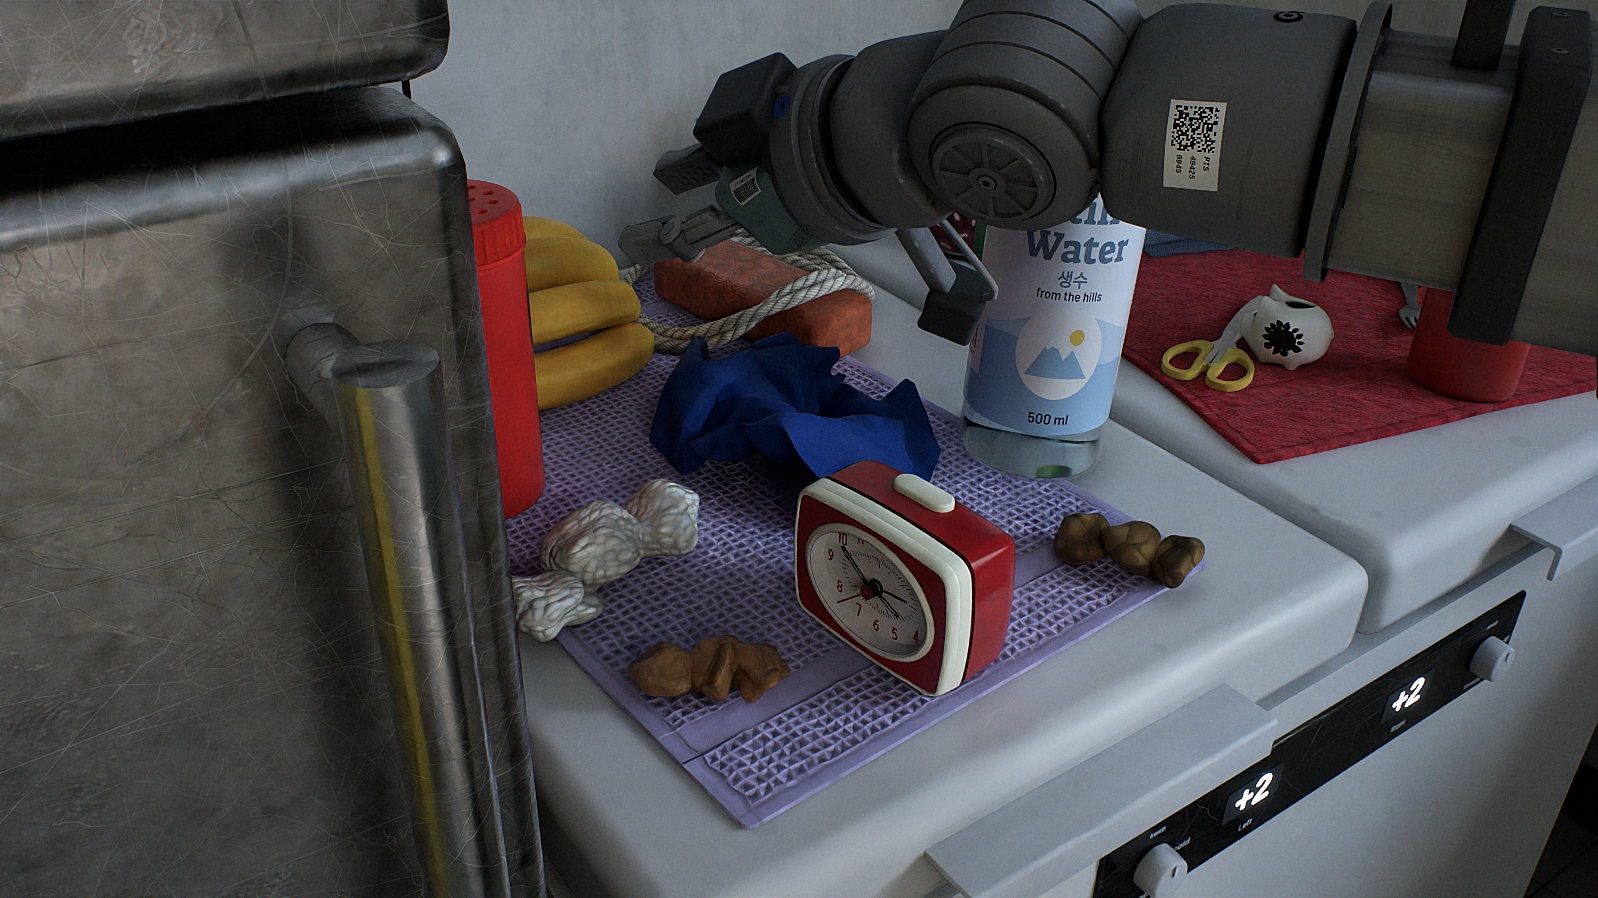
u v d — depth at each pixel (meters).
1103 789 0.633
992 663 0.669
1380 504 0.805
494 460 0.371
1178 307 1.025
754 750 0.614
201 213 0.295
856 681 0.655
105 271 0.288
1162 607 0.715
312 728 0.370
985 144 0.421
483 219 0.680
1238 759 0.668
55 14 0.263
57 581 0.311
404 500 0.285
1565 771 1.167
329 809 0.386
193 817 0.360
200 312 0.304
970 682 0.656
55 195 0.281
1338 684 0.800
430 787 0.327
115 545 0.316
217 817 0.365
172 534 0.323
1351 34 0.401
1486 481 0.830
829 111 0.482
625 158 1.186
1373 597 0.778
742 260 0.986
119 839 0.350
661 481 0.738
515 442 0.745
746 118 0.491
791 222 0.515
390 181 0.317
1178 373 0.921
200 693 0.346
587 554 0.680
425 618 0.301
